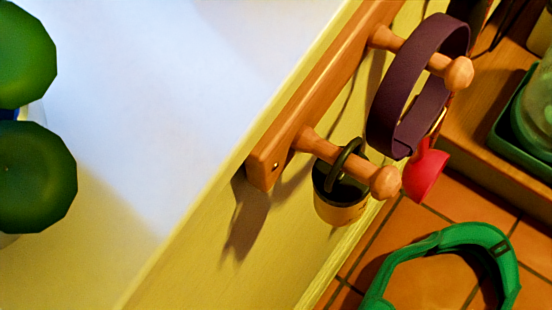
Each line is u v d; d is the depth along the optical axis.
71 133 0.387
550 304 1.408
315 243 1.103
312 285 1.339
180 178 0.378
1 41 0.236
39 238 0.370
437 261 1.442
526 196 1.397
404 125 0.641
